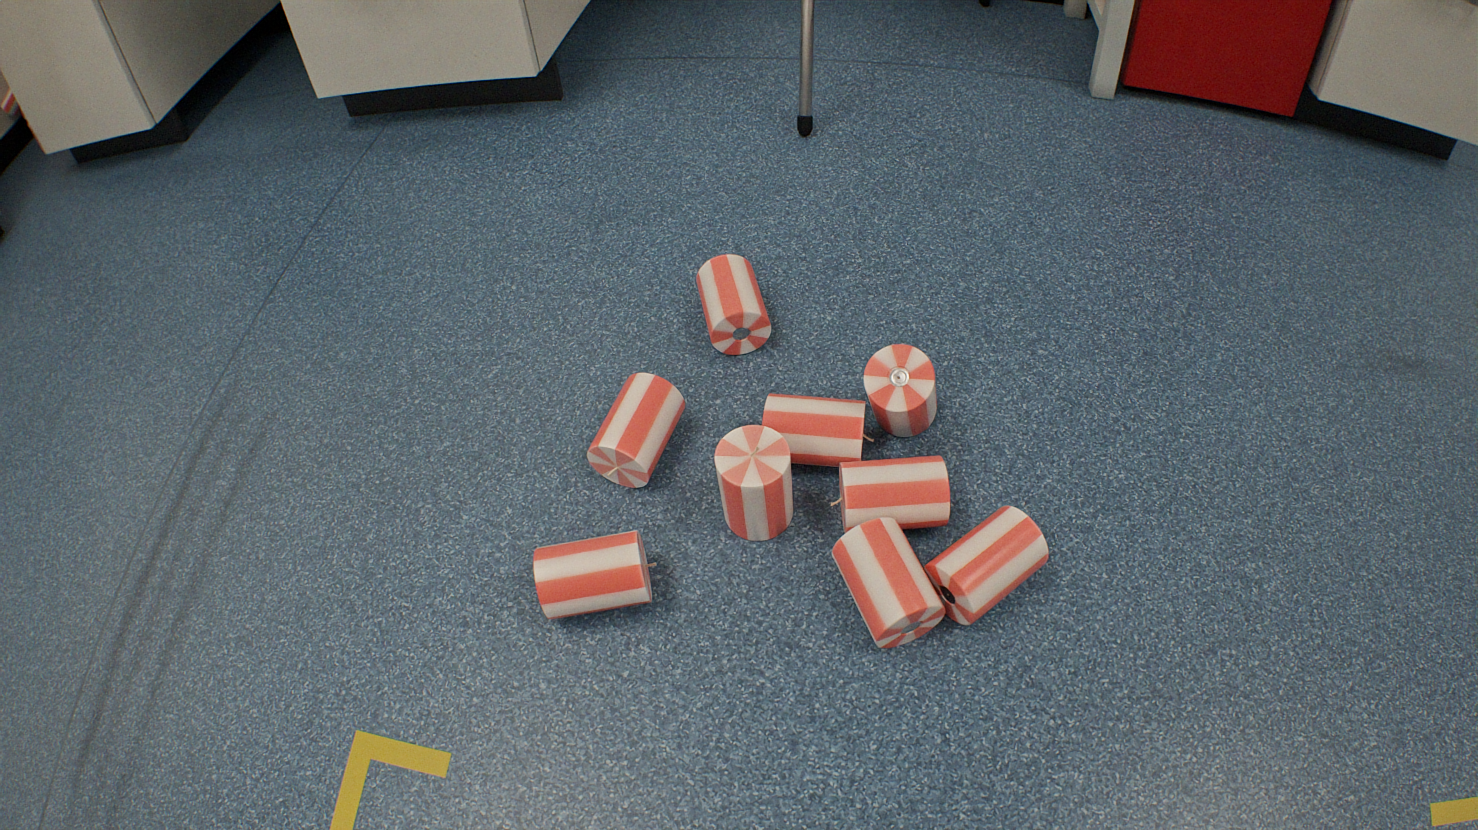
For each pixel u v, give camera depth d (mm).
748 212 1147
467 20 1153
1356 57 1107
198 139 1439
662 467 909
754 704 756
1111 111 1297
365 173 1275
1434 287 1057
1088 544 836
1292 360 972
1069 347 989
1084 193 1163
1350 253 1096
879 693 758
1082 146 1233
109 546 863
